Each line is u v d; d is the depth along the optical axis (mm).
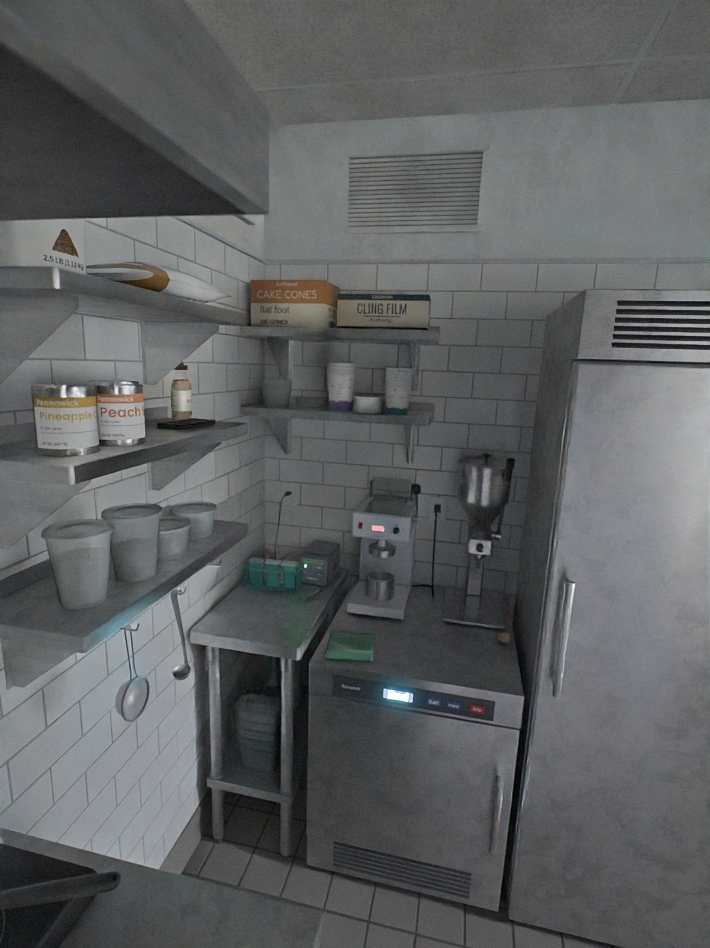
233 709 2169
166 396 1507
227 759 1951
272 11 1349
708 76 1566
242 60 1574
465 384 2037
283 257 2097
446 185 1909
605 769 1492
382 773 1648
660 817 1484
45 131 700
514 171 1858
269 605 1913
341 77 1647
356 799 1689
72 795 1250
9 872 830
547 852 1585
